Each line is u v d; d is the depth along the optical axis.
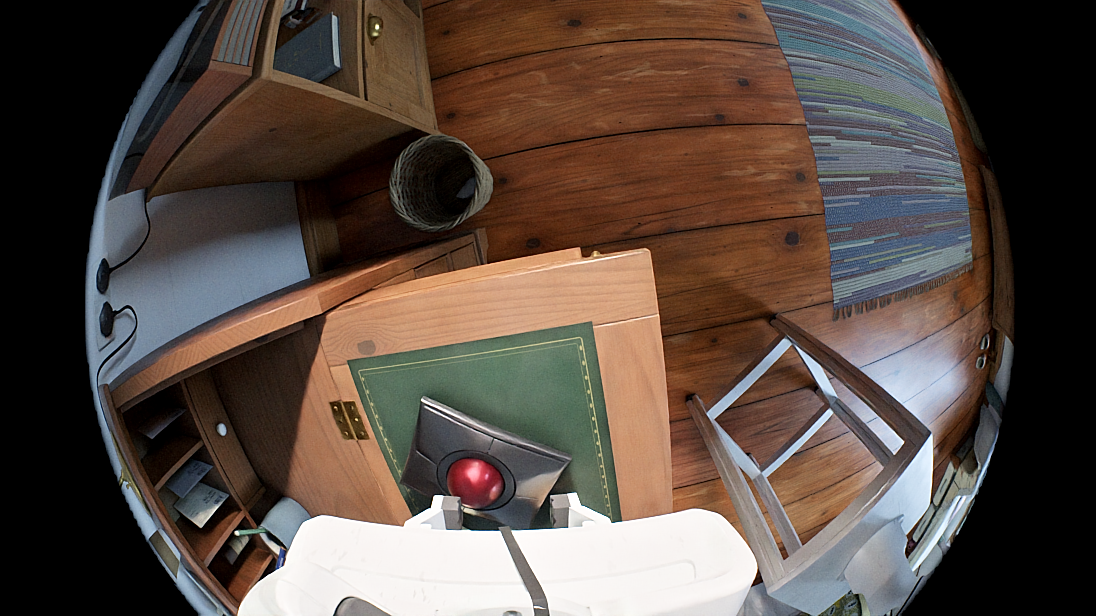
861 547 0.411
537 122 1.009
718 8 0.864
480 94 0.994
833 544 0.406
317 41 0.501
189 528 0.274
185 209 0.488
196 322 0.526
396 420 0.385
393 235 1.107
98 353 0.166
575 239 1.083
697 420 1.044
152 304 0.387
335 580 0.051
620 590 0.121
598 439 0.376
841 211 0.993
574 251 0.408
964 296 0.990
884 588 0.260
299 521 0.416
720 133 0.980
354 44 0.534
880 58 0.783
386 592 0.110
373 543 0.138
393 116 0.688
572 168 1.036
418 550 0.139
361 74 0.562
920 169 0.892
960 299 0.999
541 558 0.141
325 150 0.725
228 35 0.193
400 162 0.823
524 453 0.355
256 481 0.431
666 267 1.087
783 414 1.181
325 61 0.514
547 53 0.953
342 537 0.136
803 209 1.012
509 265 0.400
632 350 0.353
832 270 1.047
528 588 0.106
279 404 0.397
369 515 0.429
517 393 0.368
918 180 0.908
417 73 0.853
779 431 1.198
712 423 0.985
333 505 0.433
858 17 0.734
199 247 0.545
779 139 0.965
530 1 0.907
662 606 0.097
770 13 0.837
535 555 0.143
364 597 0.052
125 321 0.291
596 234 1.077
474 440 0.350
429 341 0.361
